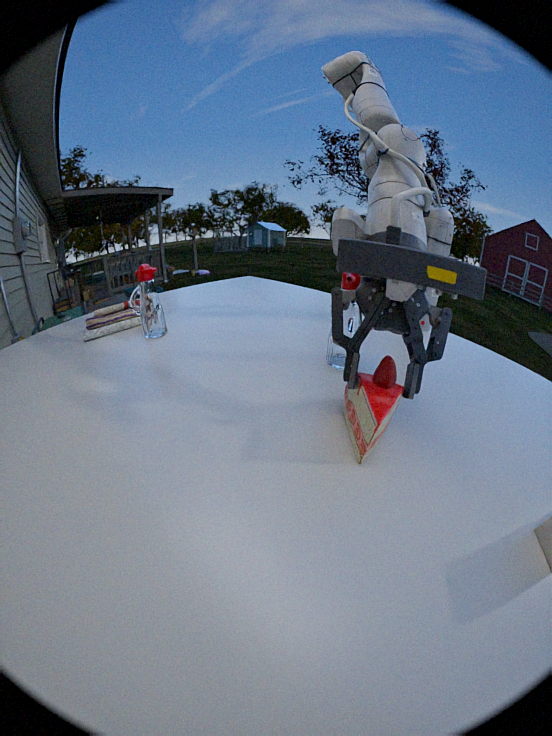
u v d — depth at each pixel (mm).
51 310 2702
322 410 294
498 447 218
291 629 97
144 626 84
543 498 136
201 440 247
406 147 175
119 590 103
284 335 492
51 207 2978
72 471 187
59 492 161
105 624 74
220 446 241
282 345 450
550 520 95
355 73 186
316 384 342
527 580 72
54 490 161
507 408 281
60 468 185
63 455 201
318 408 297
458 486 184
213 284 971
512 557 100
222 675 62
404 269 149
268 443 247
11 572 66
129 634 74
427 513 166
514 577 83
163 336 489
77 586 92
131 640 71
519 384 342
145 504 174
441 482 192
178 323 556
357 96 192
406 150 177
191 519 169
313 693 51
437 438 245
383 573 127
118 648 61
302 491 198
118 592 101
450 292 148
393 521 165
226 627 96
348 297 239
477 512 154
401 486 195
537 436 218
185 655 72
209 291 852
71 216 4542
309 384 342
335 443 247
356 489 197
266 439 252
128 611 90
